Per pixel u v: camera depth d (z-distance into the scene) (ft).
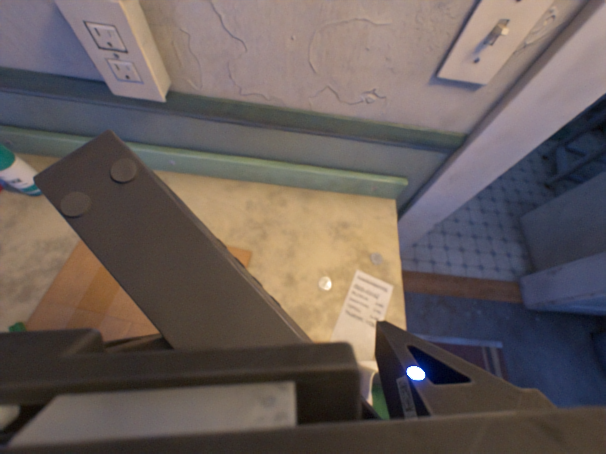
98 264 1.436
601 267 3.685
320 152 1.555
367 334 1.445
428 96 1.177
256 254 1.573
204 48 1.059
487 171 1.503
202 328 0.268
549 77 0.999
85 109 1.391
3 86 1.276
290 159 1.632
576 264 4.023
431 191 1.718
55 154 1.668
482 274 4.973
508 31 0.874
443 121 1.292
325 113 1.299
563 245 4.628
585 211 4.341
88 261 1.437
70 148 1.603
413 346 0.289
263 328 0.273
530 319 4.696
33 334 0.183
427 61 1.041
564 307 4.493
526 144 1.303
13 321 1.291
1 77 1.224
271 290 1.492
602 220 4.090
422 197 1.788
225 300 0.276
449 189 1.684
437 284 4.772
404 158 1.549
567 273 4.120
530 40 0.948
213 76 1.166
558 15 0.876
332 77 1.130
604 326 4.795
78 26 0.904
